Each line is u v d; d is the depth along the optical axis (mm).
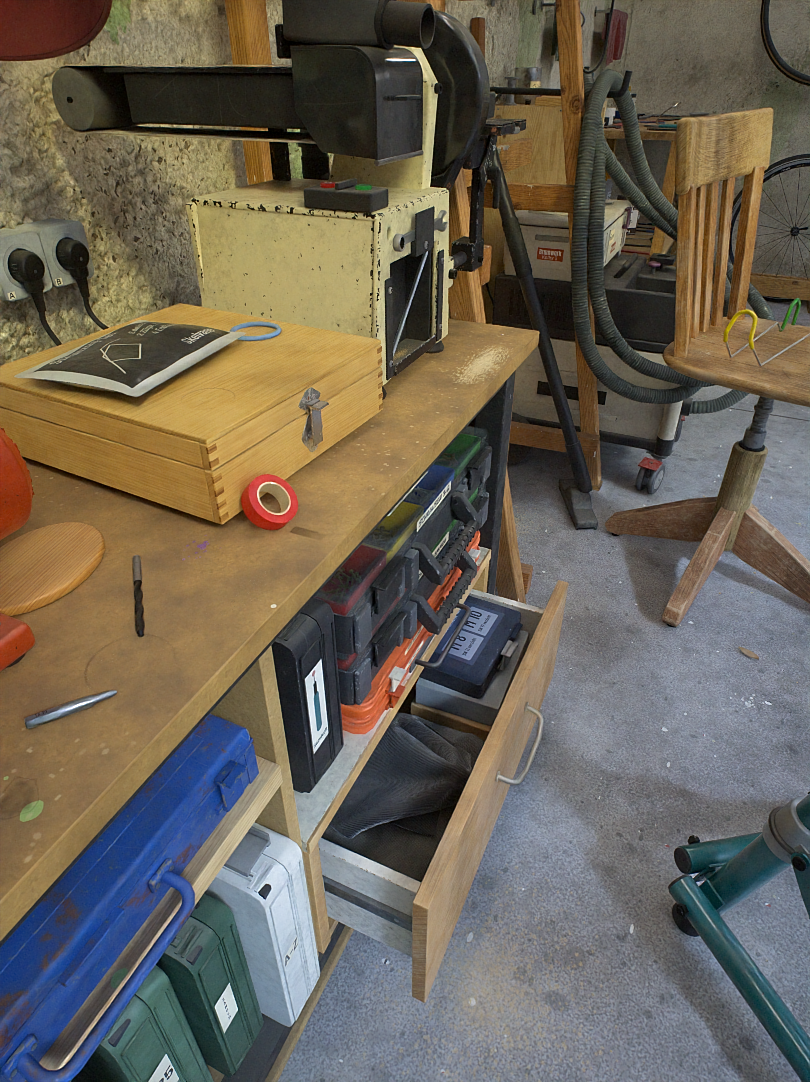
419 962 744
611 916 1015
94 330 997
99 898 441
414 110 728
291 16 648
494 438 1026
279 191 789
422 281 844
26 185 850
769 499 1987
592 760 1242
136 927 481
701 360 1341
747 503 1554
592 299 1723
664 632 1522
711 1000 924
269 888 621
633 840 1114
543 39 2457
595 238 1665
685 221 1224
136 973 438
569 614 1572
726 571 1705
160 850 482
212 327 718
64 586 491
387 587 723
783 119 3338
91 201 939
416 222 734
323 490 616
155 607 483
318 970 796
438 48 767
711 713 1332
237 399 564
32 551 524
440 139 816
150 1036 577
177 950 591
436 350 906
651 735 1288
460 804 769
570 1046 880
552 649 1114
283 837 659
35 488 619
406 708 1125
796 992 932
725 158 1348
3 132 811
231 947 643
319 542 549
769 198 3427
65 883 448
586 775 1216
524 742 1070
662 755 1251
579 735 1288
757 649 1477
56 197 896
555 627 1078
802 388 1224
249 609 482
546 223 1779
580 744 1271
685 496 2001
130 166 987
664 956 969
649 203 1967
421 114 744
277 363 632
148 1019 564
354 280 714
